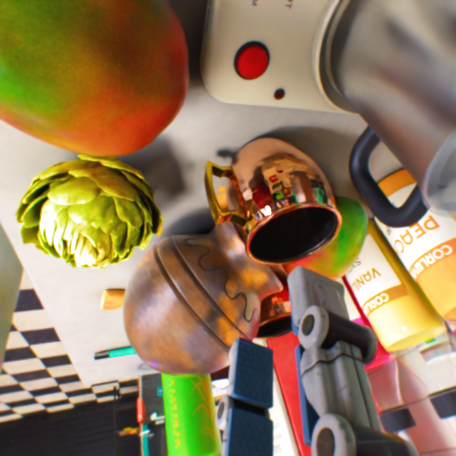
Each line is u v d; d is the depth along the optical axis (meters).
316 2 0.187
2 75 0.130
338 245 0.324
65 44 0.127
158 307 0.272
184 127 0.261
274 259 0.283
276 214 0.223
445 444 0.532
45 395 3.577
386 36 0.161
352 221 0.325
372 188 0.230
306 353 0.115
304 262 0.341
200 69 0.217
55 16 0.123
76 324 0.483
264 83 0.219
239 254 0.296
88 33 0.129
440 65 0.134
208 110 0.254
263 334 0.447
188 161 0.289
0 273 0.963
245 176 0.249
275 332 0.453
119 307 0.442
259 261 0.270
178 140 0.269
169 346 0.273
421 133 0.143
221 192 0.331
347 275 0.426
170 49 0.152
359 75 0.181
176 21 0.157
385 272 0.383
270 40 0.197
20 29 0.122
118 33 0.134
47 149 0.248
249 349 0.184
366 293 0.390
